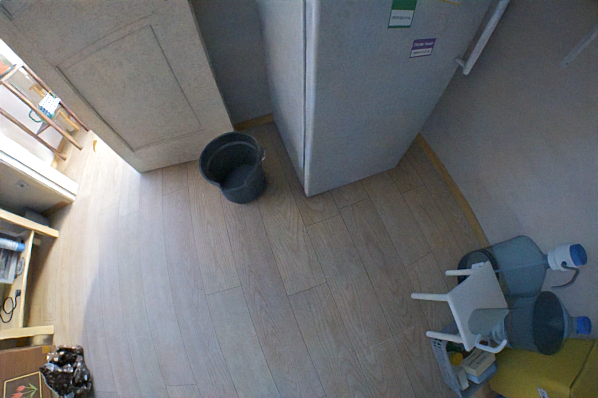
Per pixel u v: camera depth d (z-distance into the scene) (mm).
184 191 1069
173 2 407
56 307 690
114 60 497
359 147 727
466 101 726
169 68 619
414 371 609
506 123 561
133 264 870
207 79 710
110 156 1244
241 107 1108
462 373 483
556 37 252
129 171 1159
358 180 1067
